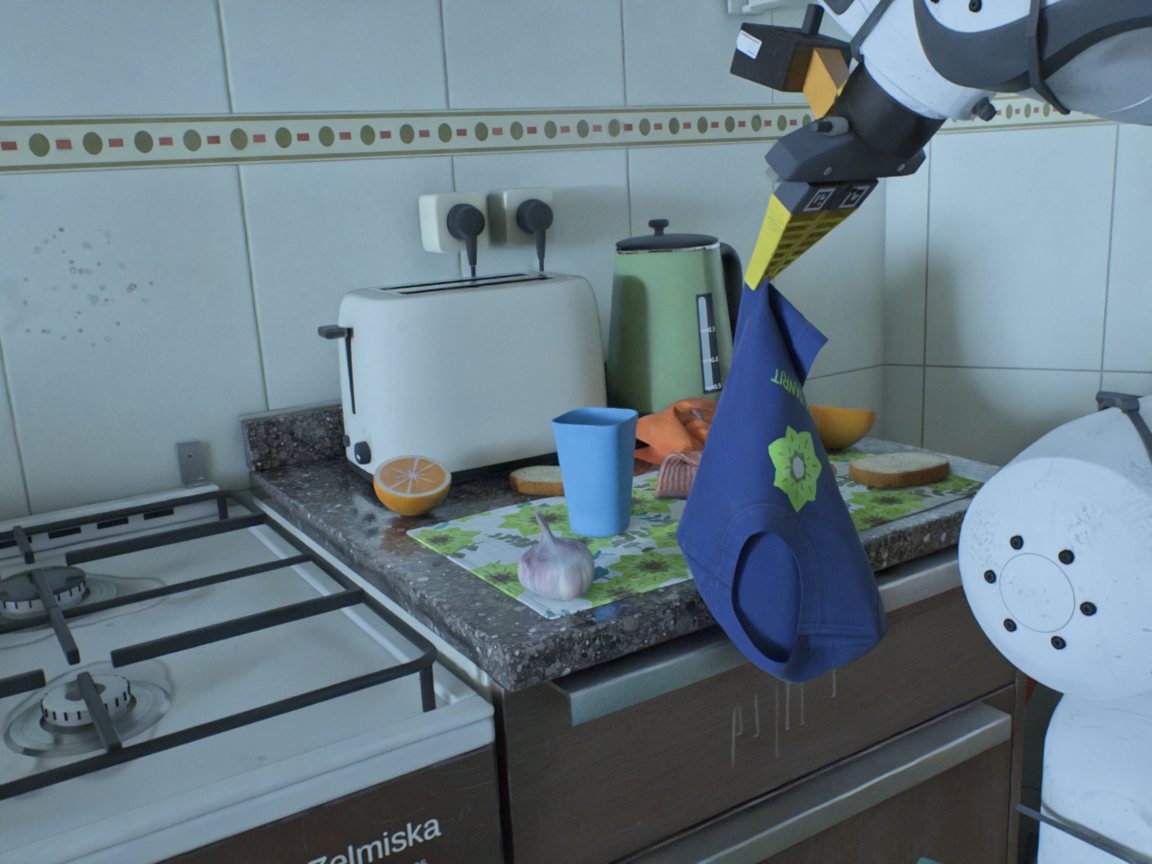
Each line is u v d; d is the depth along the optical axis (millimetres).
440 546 905
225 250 1144
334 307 1219
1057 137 1539
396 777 689
